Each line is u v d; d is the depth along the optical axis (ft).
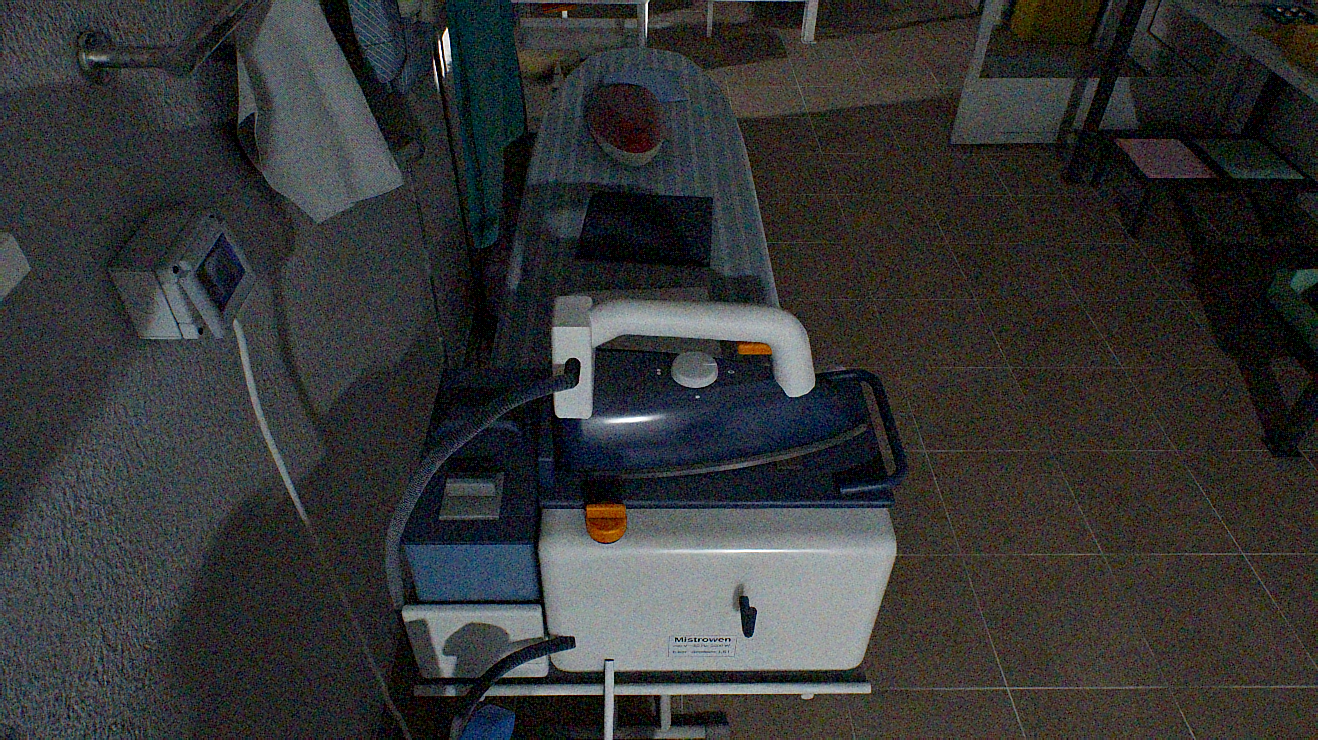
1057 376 8.024
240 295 2.810
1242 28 7.732
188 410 2.994
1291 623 6.067
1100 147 11.550
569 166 4.845
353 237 4.749
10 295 2.139
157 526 2.800
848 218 10.090
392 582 2.352
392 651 5.496
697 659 2.504
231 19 2.669
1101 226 10.035
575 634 2.412
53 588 2.299
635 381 2.267
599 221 4.372
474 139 4.617
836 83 13.023
